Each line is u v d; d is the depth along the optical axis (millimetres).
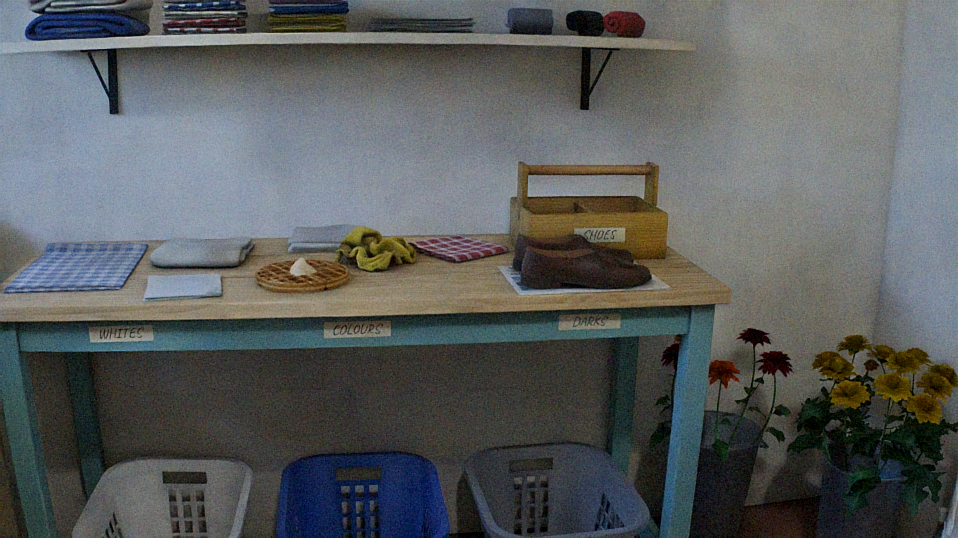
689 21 2013
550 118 2016
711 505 2030
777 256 2193
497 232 2060
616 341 2135
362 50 1913
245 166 1932
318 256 1818
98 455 1971
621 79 2021
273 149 1933
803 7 2048
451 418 2154
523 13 1747
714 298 1637
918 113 2070
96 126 1855
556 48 1980
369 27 1904
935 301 2021
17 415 1502
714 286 1653
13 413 1500
